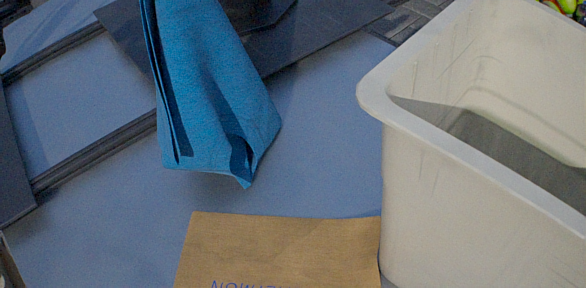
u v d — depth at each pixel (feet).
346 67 2.061
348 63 2.081
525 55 1.137
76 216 1.567
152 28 1.214
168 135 1.302
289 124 1.831
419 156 0.825
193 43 1.229
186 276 1.386
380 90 0.824
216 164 1.455
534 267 0.761
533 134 1.253
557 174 1.251
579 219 0.598
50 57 2.283
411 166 0.863
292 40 2.082
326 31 2.119
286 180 1.639
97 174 1.705
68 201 1.617
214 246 1.461
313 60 2.109
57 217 1.566
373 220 1.458
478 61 1.238
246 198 1.594
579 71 1.022
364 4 2.278
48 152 1.804
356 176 1.632
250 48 2.057
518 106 1.246
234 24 2.155
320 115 1.856
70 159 1.679
